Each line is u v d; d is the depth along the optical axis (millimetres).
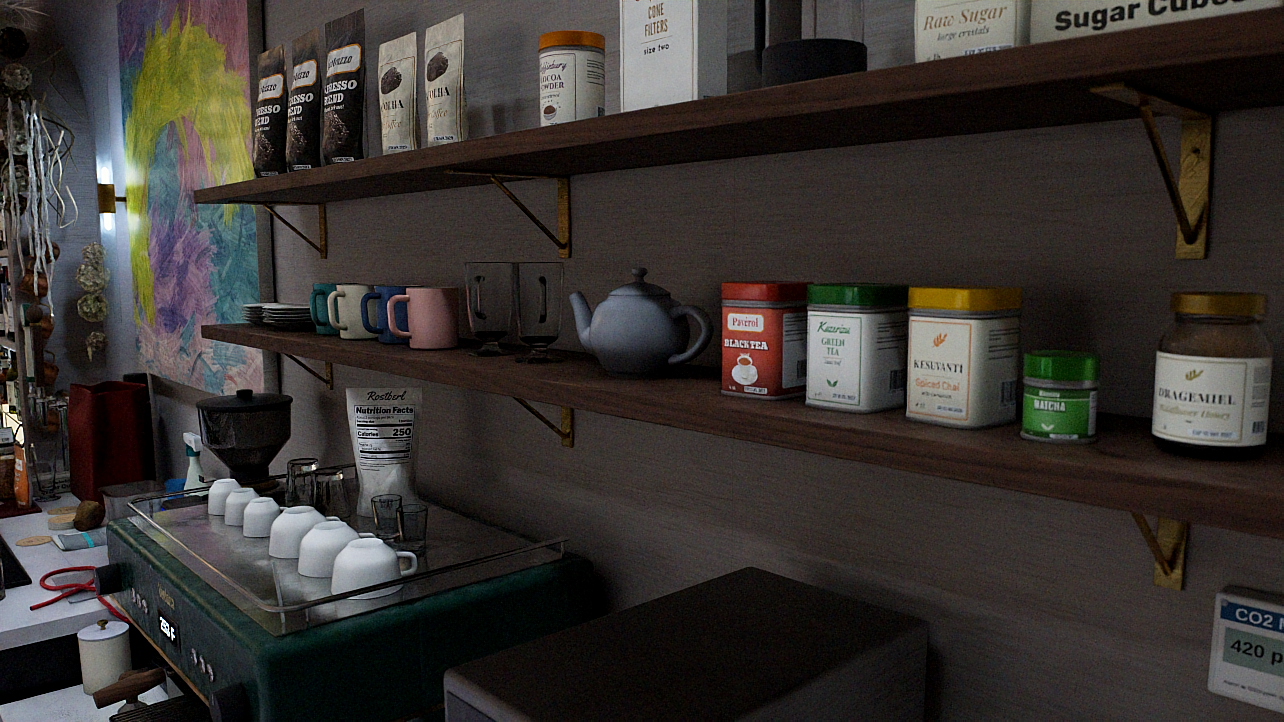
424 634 1162
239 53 2211
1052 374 701
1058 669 897
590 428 1405
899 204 985
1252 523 561
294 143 1788
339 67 1661
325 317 1712
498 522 1617
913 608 1015
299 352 1619
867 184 1012
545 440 1493
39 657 1963
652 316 1072
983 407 768
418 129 1538
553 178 1378
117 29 3160
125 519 1546
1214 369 636
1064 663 893
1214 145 758
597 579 1425
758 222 1130
